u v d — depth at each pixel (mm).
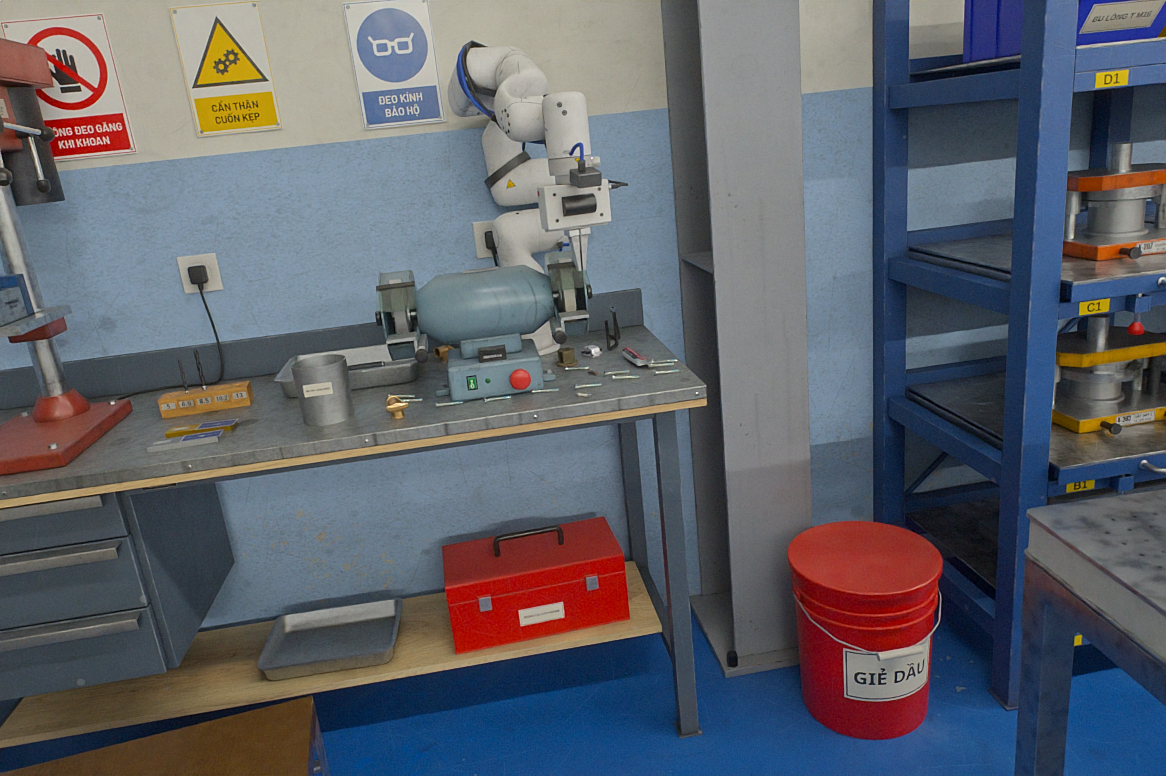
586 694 1943
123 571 1500
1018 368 1564
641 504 2102
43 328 1576
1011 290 1553
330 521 2060
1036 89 1412
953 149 2032
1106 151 2028
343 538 2077
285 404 1672
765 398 1812
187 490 1757
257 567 2065
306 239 1870
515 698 1956
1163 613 763
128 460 1437
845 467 2229
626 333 1955
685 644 1715
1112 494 1793
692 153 1931
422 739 1853
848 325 2118
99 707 1777
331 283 1905
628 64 1869
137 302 1855
